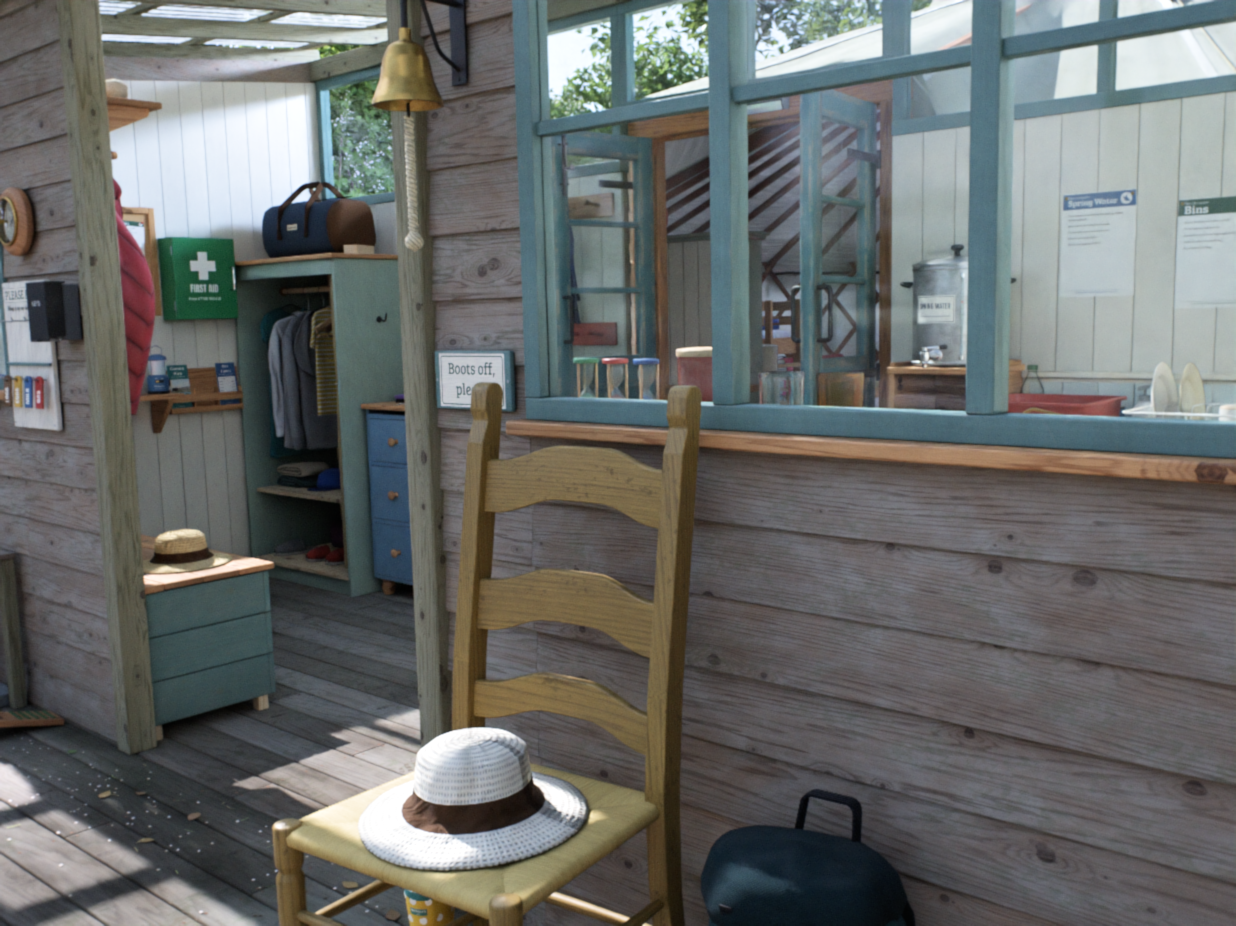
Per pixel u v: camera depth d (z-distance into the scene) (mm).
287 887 1746
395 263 5238
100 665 3461
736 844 1658
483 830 1665
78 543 3463
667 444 1799
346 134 8938
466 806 1675
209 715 3662
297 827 1745
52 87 3232
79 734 3520
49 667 3693
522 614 1986
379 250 5628
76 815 2932
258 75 5595
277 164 5689
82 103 3112
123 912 2440
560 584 1947
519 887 1546
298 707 3717
